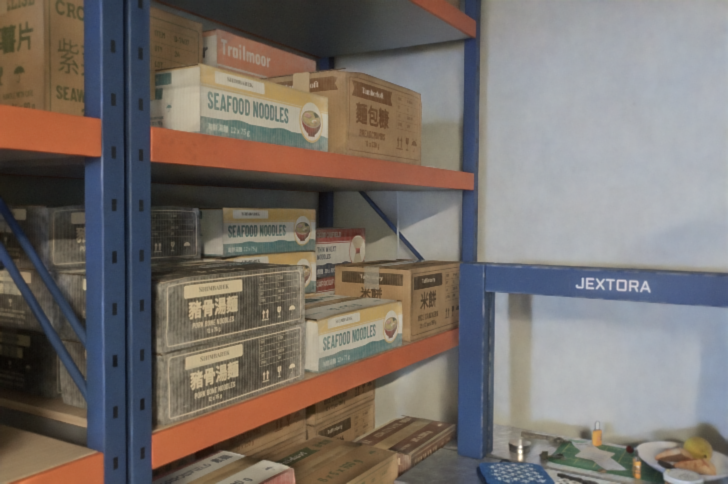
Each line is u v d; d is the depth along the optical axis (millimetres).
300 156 1386
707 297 1573
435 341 1968
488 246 2296
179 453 1122
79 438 1164
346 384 1559
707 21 1944
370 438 2018
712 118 1945
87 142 957
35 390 1298
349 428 2202
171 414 1127
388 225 2370
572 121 2144
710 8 1939
